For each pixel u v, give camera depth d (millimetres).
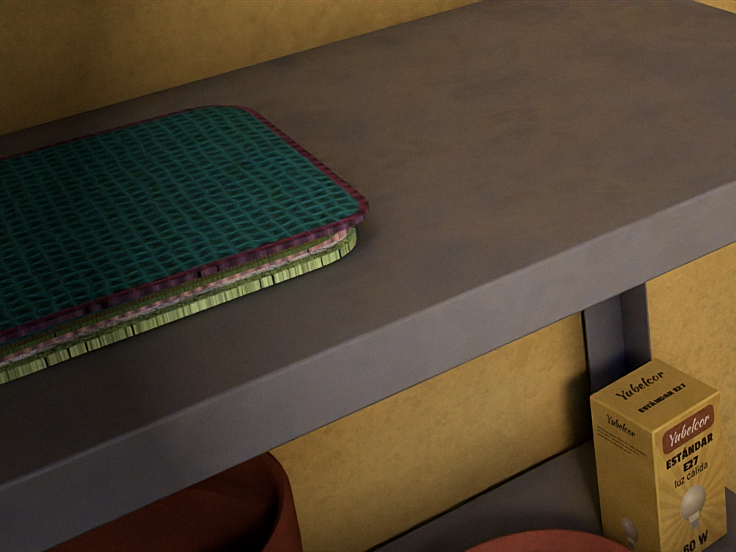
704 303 1094
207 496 690
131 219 562
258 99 719
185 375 468
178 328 498
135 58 749
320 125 677
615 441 872
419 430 948
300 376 472
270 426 470
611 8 821
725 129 634
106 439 435
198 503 692
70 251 538
